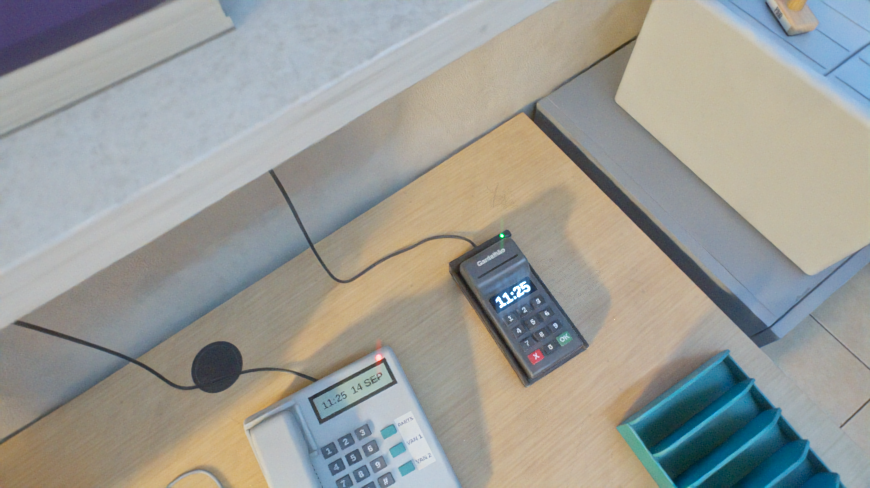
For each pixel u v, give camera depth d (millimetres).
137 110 160
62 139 157
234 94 161
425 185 780
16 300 150
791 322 676
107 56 156
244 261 700
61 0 156
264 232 678
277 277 728
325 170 658
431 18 171
